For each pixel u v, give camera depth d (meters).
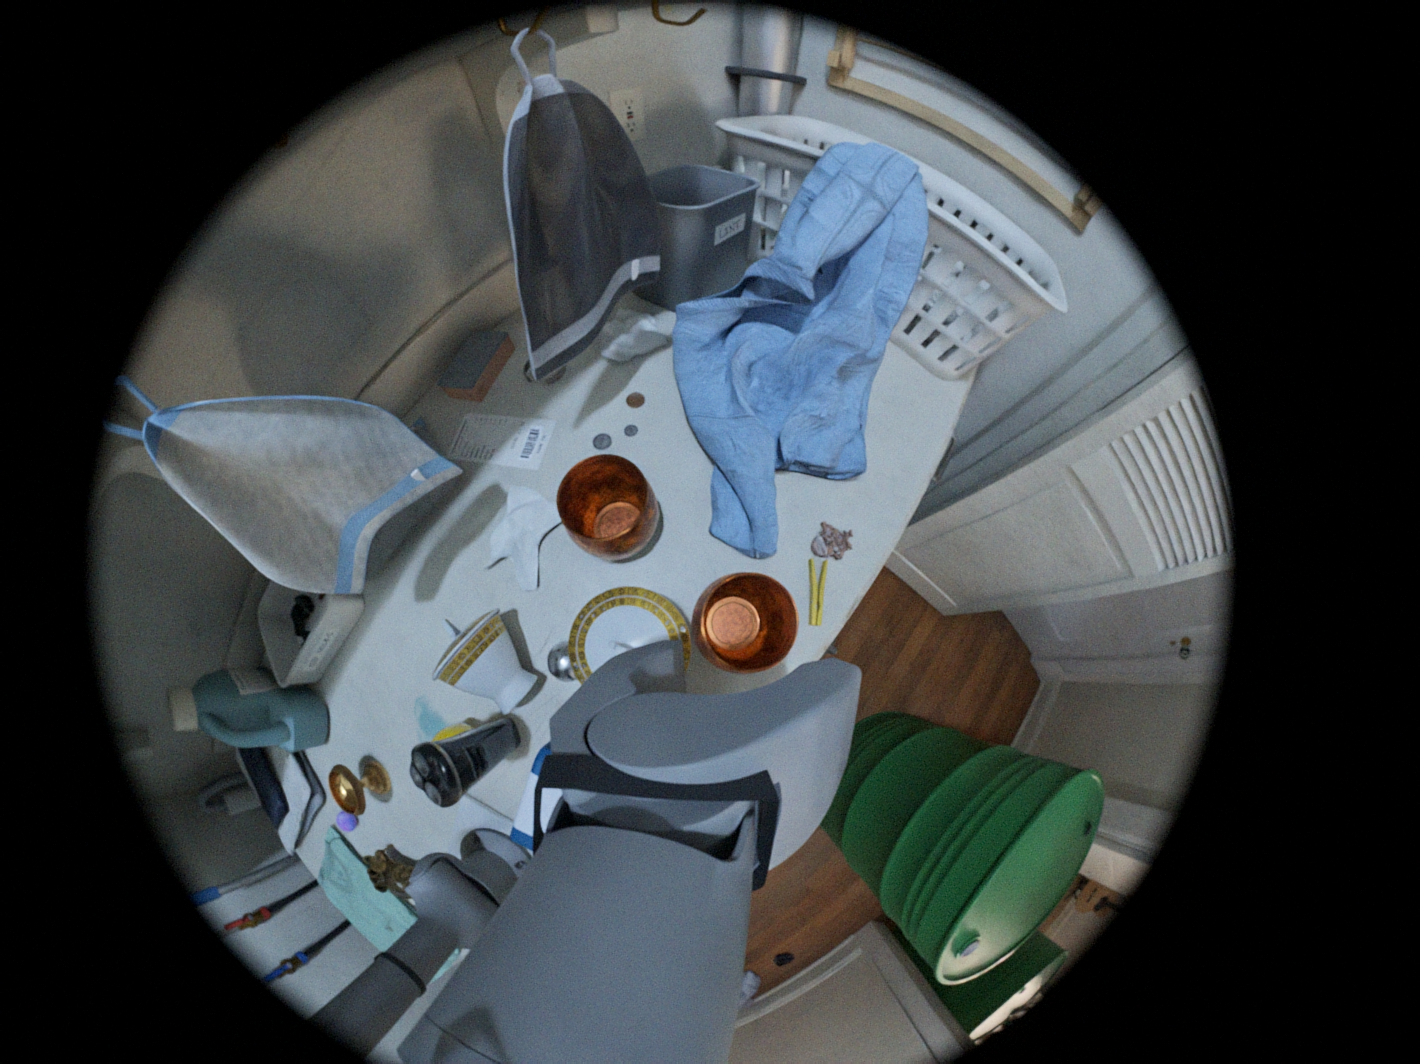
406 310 0.327
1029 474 0.456
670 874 0.060
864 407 0.397
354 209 0.151
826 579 0.369
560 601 0.380
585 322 0.268
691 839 0.077
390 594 0.393
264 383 0.211
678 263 0.345
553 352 0.277
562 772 0.083
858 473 0.364
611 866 0.060
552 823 0.087
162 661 0.154
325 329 0.244
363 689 0.373
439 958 0.133
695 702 0.115
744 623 0.364
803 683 0.120
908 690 1.161
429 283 0.322
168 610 0.165
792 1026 0.589
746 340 0.336
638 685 0.152
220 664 0.295
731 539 0.370
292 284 0.160
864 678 1.184
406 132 0.104
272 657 0.315
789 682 0.122
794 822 0.107
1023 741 0.997
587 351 0.437
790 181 0.265
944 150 0.164
